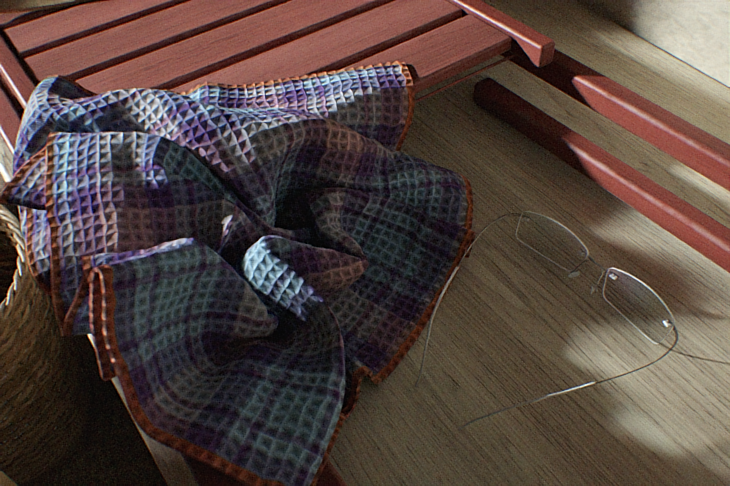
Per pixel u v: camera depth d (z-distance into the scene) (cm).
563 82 53.9
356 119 47.6
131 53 54.4
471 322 43.6
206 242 41.6
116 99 43.2
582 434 38.7
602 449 38.1
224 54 53.4
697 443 38.2
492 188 51.4
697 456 37.7
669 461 37.6
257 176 41.6
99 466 84.1
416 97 58.7
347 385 39.0
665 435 38.6
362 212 45.7
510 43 53.4
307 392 34.9
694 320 43.6
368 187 46.9
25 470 79.1
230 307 37.1
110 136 41.2
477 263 46.8
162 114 42.4
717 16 57.4
